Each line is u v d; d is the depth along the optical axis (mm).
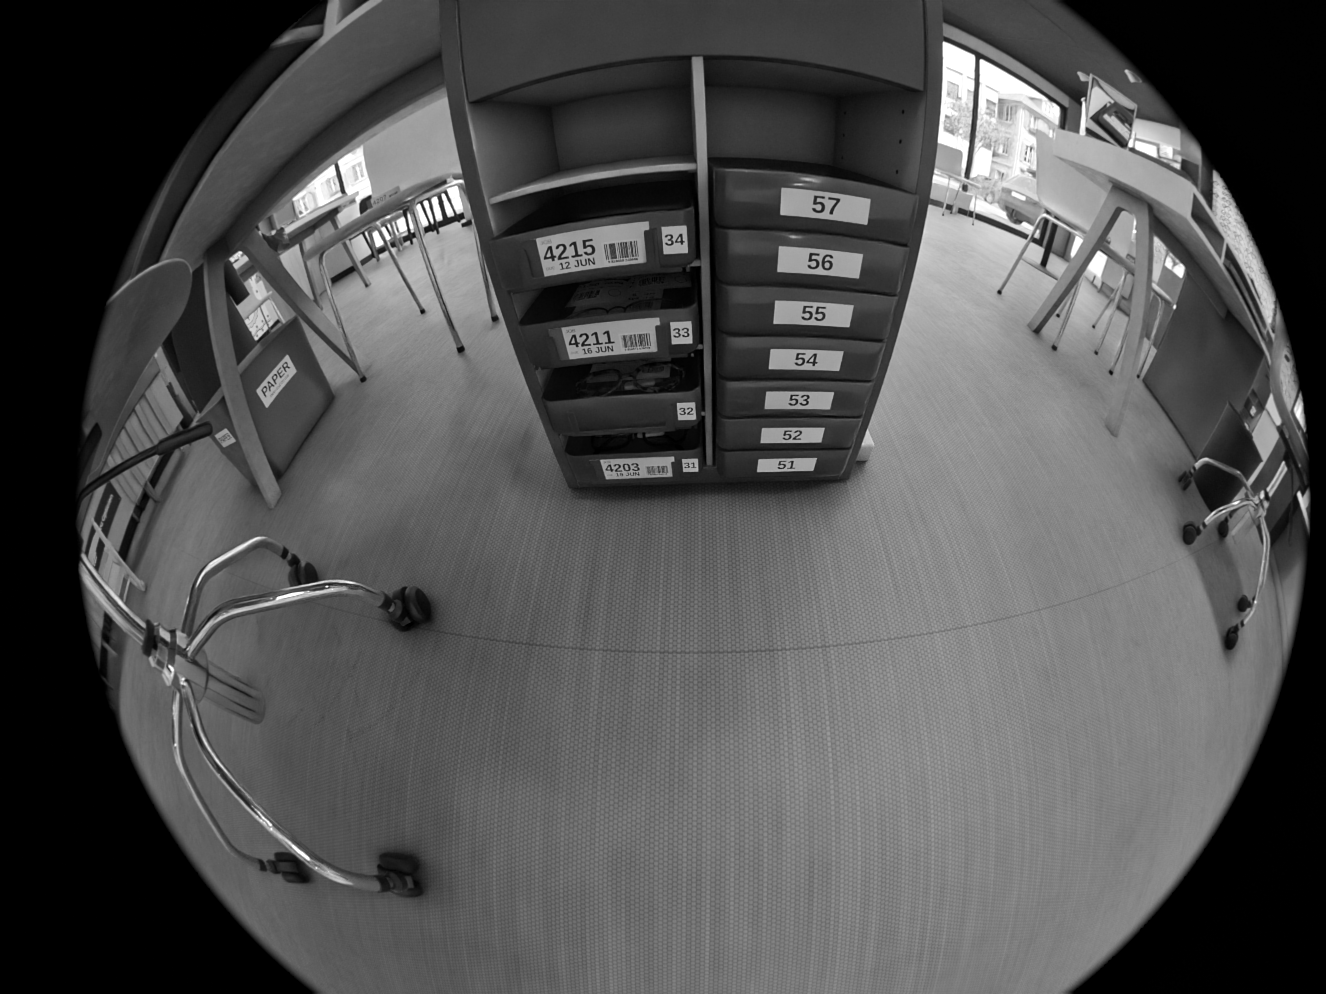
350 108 173
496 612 413
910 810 257
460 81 126
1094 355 860
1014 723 287
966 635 364
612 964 168
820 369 341
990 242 1915
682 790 296
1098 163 261
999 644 349
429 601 420
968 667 340
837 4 86
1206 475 390
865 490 501
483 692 353
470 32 88
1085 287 1793
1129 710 231
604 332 311
